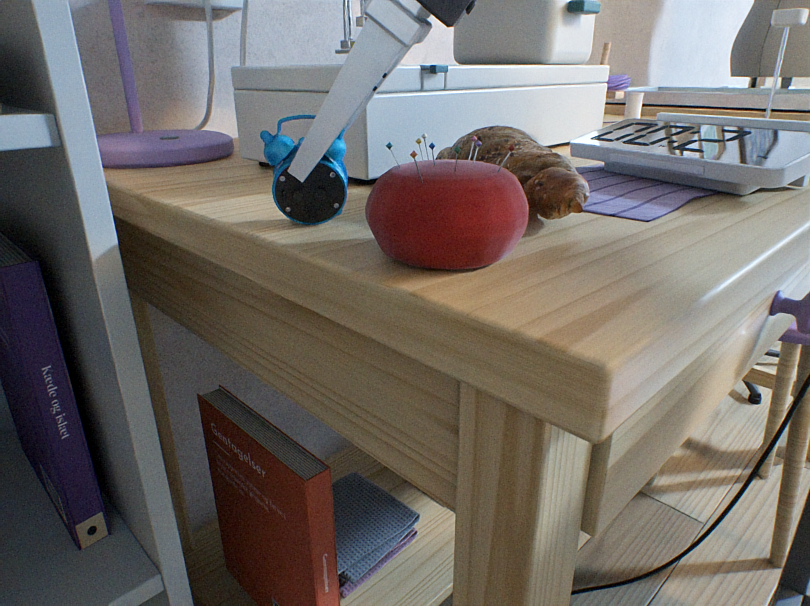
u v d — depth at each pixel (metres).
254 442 0.582
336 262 0.258
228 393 0.669
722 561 1.012
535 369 0.186
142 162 0.505
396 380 0.293
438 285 0.230
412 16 0.238
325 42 0.804
